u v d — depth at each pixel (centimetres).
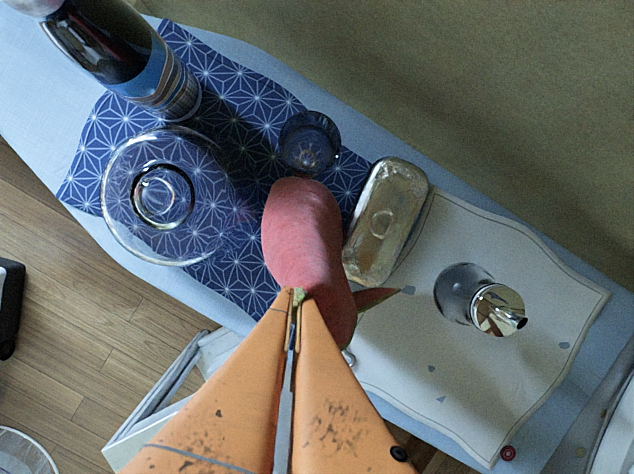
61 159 45.6
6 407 125.6
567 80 29.2
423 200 45.1
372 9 35.8
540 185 51.7
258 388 9.8
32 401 125.9
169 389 89.0
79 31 24.2
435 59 37.6
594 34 23.8
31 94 44.8
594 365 51.3
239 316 48.3
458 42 32.9
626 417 51.0
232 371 10.2
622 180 38.1
